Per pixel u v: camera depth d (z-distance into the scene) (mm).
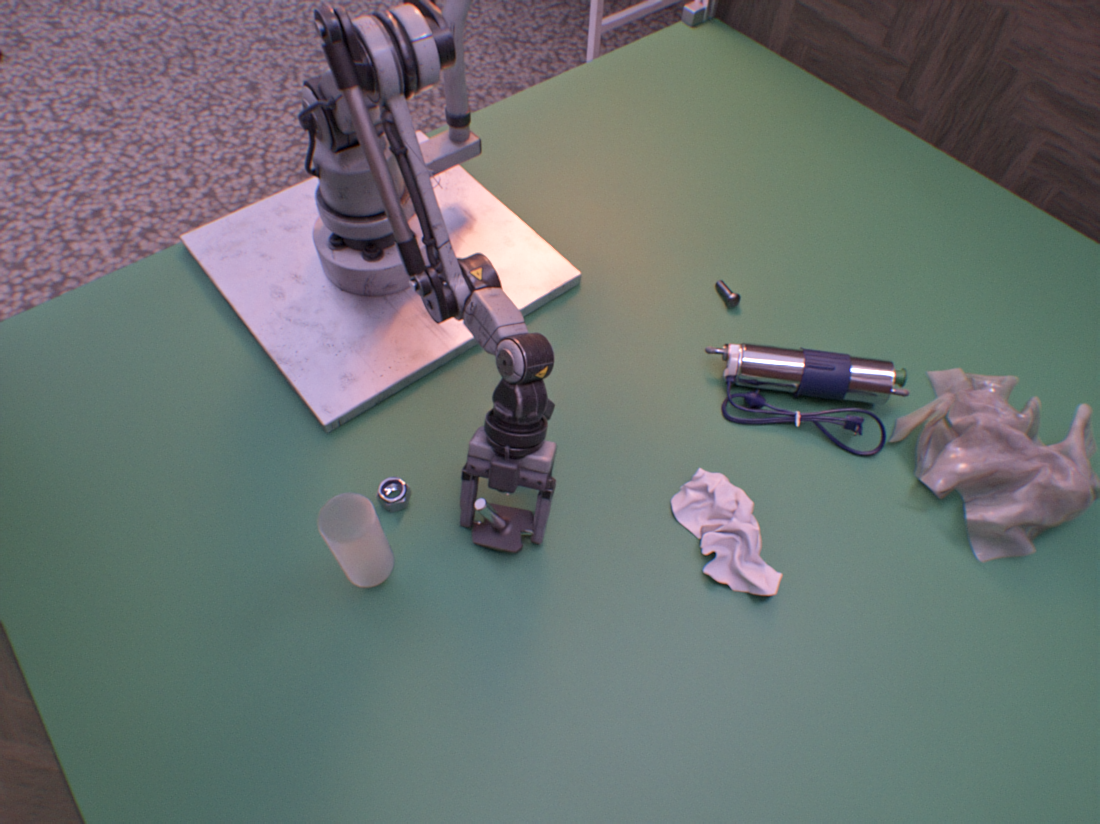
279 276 866
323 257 828
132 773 583
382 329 826
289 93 2522
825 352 786
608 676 638
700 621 669
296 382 781
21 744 550
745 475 758
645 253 937
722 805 585
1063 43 890
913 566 707
